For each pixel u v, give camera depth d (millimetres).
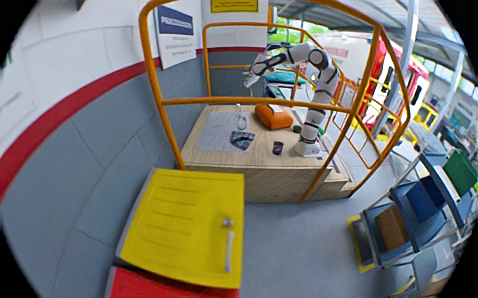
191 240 330
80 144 248
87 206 253
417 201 407
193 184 479
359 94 480
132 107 476
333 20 4378
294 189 1045
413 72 1414
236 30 1155
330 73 570
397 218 535
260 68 806
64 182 186
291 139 1099
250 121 1306
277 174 918
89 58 218
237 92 1660
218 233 351
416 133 892
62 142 185
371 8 1655
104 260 250
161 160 740
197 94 1300
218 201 431
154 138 664
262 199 1169
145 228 339
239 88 1623
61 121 177
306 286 629
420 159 370
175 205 412
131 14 302
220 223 374
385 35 255
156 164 688
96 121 304
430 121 2154
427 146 658
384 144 1853
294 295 591
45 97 114
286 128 1222
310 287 617
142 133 562
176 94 870
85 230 221
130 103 460
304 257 811
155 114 656
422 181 464
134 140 509
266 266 792
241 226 369
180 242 322
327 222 1009
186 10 721
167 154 810
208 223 373
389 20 1629
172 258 284
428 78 1904
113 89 355
